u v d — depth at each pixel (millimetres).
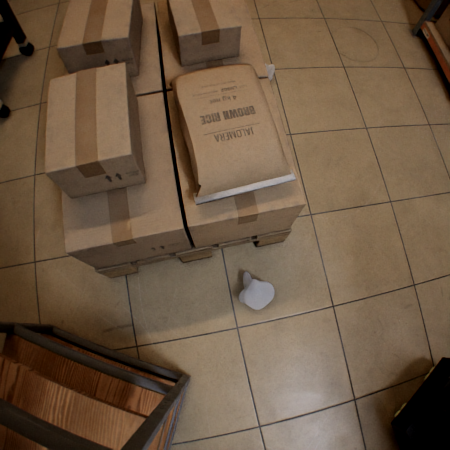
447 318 1209
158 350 1008
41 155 1099
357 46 1504
